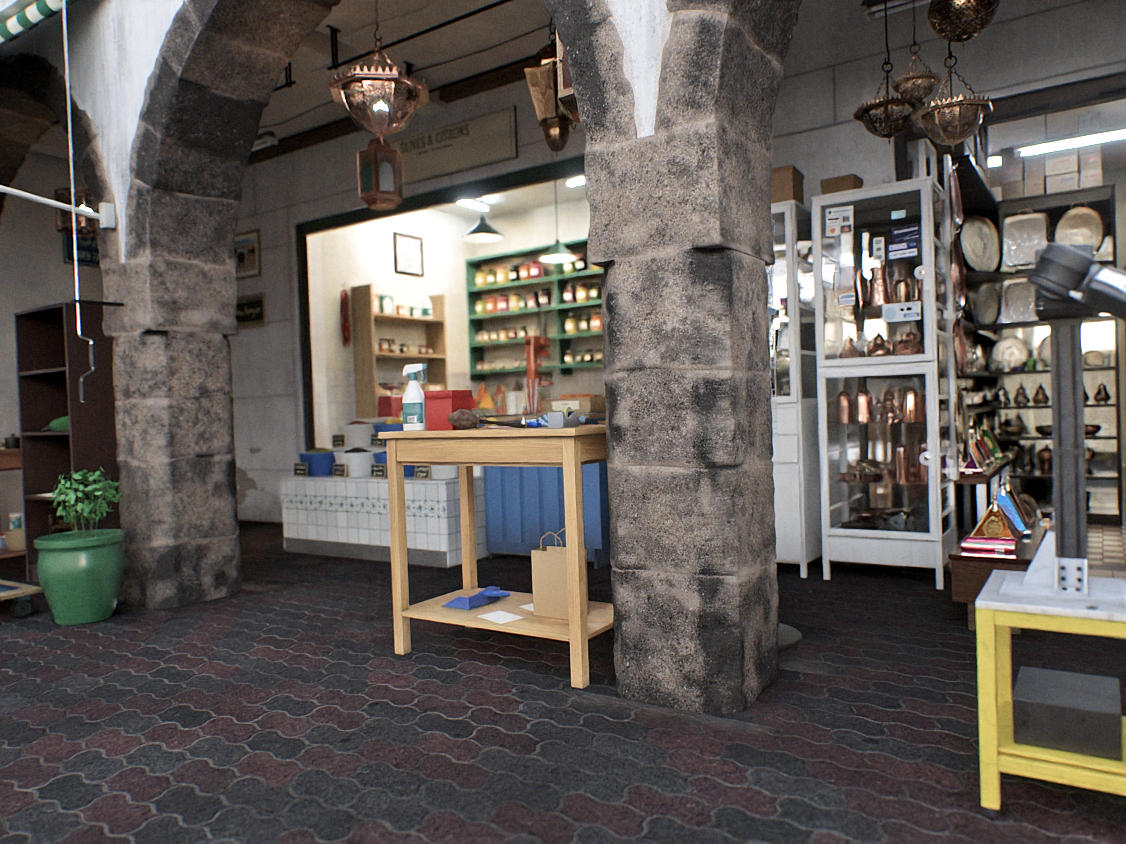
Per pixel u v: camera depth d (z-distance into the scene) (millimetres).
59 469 5061
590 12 2560
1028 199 5669
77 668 3115
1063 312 1757
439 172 6037
